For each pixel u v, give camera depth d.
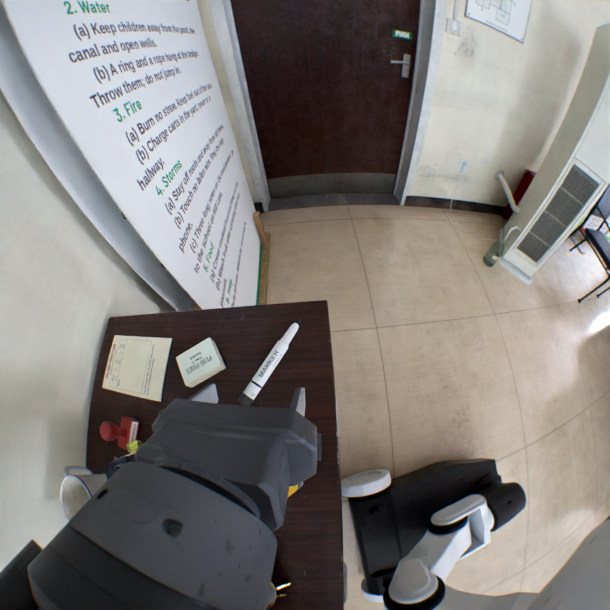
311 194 1.668
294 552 0.172
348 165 1.424
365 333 1.100
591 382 0.700
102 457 0.229
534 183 0.878
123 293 0.422
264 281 1.255
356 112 1.068
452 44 0.495
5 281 0.142
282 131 1.191
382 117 1.080
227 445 0.107
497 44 0.389
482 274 1.203
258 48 0.702
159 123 0.333
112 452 0.235
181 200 0.468
